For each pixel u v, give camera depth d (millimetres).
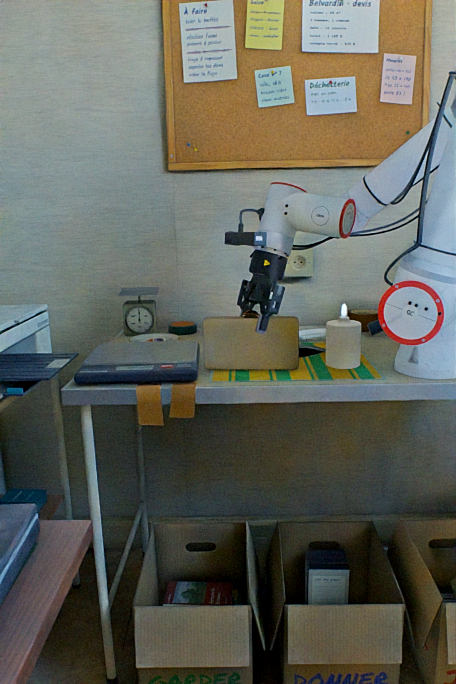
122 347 1288
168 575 1534
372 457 1772
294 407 1740
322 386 1074
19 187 1609
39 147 1582
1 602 465
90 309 1686
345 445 1765
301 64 1502
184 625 1165
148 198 1608
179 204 1610
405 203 1593
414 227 1608
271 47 1491
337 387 1073
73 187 1606
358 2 1462
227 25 1483
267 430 1760
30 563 531
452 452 1762
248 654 1155
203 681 1214
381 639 1153
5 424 1777
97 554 1202
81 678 1309
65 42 1517
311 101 1521
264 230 1137
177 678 1213
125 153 1581
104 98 1548
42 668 1340
